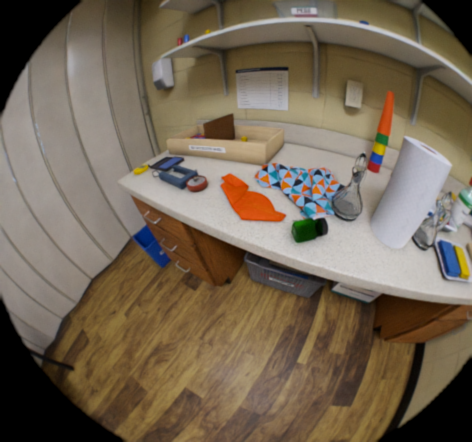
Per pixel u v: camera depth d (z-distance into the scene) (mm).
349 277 262
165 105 988
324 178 429
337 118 609
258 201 433
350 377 438
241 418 322
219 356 638
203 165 624
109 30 337
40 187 405
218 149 627
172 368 541
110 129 815
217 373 554
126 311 774
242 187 485
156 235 820
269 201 431
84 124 623
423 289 185
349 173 545
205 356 632
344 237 327
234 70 659
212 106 853
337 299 855
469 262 155
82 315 621
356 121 571
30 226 341
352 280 263
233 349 675
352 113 559
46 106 268
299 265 308
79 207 735
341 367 508
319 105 612
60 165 529
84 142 679
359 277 251
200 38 389
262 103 725
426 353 261
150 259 1139
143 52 714
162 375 489
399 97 389
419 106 349
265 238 342
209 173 569
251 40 467
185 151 711
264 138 769
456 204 258
